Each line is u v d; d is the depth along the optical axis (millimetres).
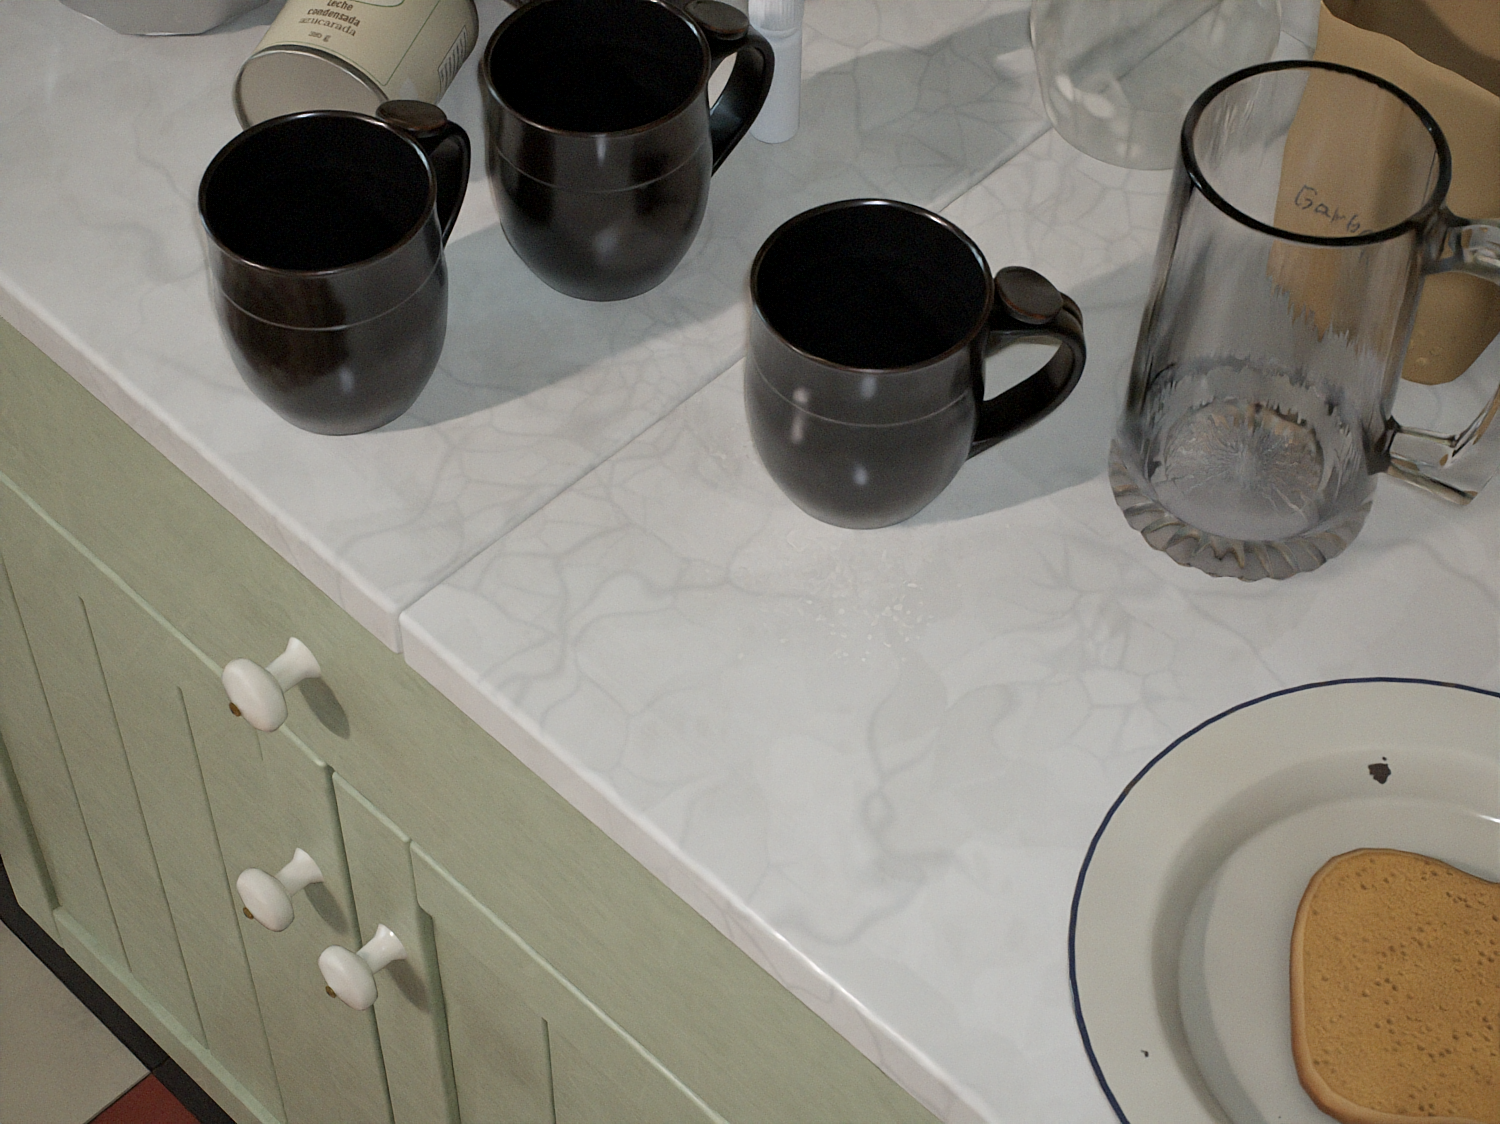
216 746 1314
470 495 1039
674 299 1104
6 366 1193
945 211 1137
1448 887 923
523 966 1154
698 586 1014
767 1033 1003
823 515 1020
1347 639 1003
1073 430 1064
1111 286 1112
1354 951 907
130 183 1141
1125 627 1005
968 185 1150
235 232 1037
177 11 1172
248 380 1035
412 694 1066
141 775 1438
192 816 1413
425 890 1190
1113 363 1086
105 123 1163
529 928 1122
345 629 1079
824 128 1167
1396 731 956
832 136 1164
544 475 1046
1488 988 900
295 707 1175
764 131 1153
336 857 1254
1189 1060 888
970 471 1050
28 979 1887
